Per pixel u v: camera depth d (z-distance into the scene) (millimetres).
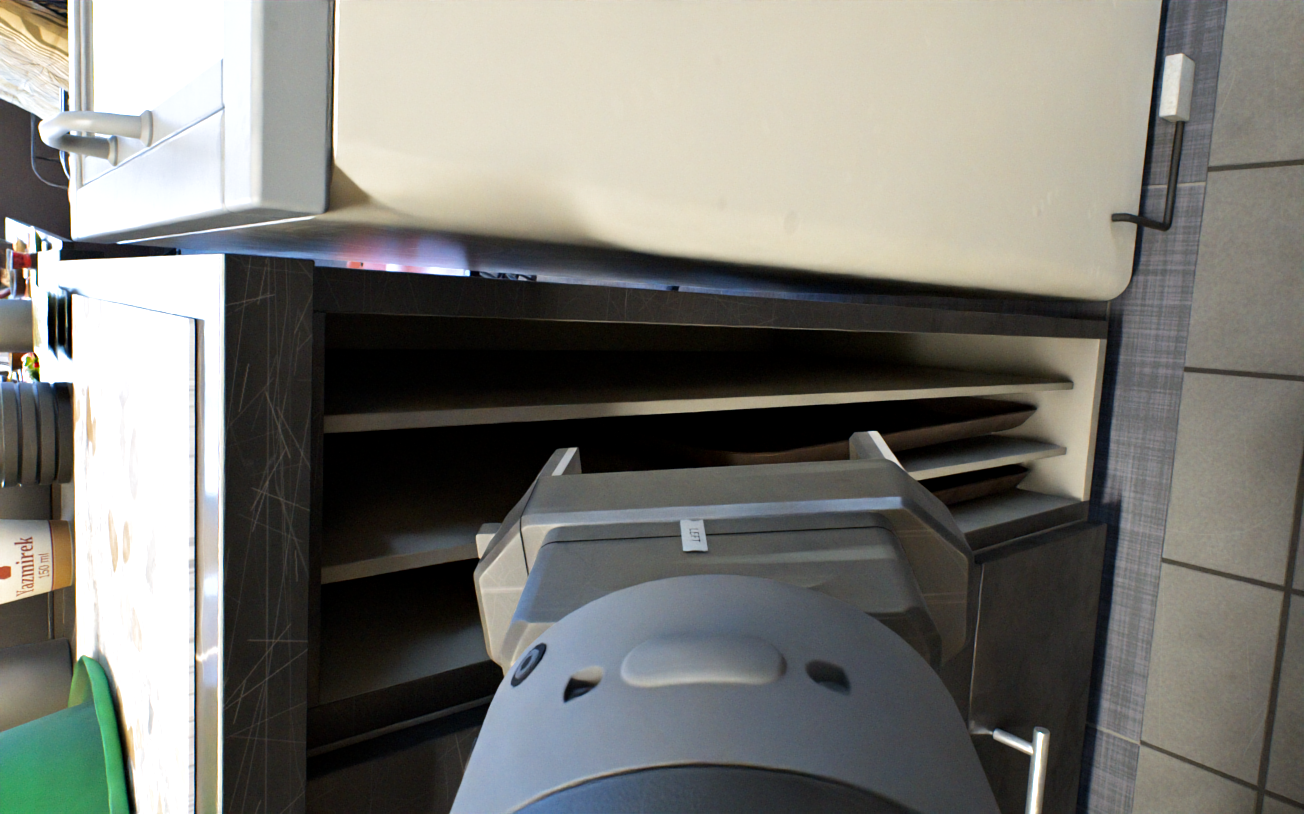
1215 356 843
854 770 98
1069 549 775
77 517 551
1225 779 845
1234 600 835
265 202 311
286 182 314
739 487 201
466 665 390
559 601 166
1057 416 849
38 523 598
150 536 354
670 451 624
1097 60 746
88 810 406
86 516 515
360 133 330
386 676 374
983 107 630
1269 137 805
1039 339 861
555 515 197
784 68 484
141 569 373
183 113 406
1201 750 860
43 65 2647
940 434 728
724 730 101
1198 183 852
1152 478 890
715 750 98
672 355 914
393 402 406
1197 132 851
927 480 858
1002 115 649
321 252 684
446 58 350
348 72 325
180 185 397
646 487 206
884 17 539
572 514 197
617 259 542
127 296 400
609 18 401
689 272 685
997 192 657
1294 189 791
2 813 398
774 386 604
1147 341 890
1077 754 845
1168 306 874
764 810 90
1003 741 706
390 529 422
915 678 126
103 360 446
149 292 358
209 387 281
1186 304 862
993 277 685
